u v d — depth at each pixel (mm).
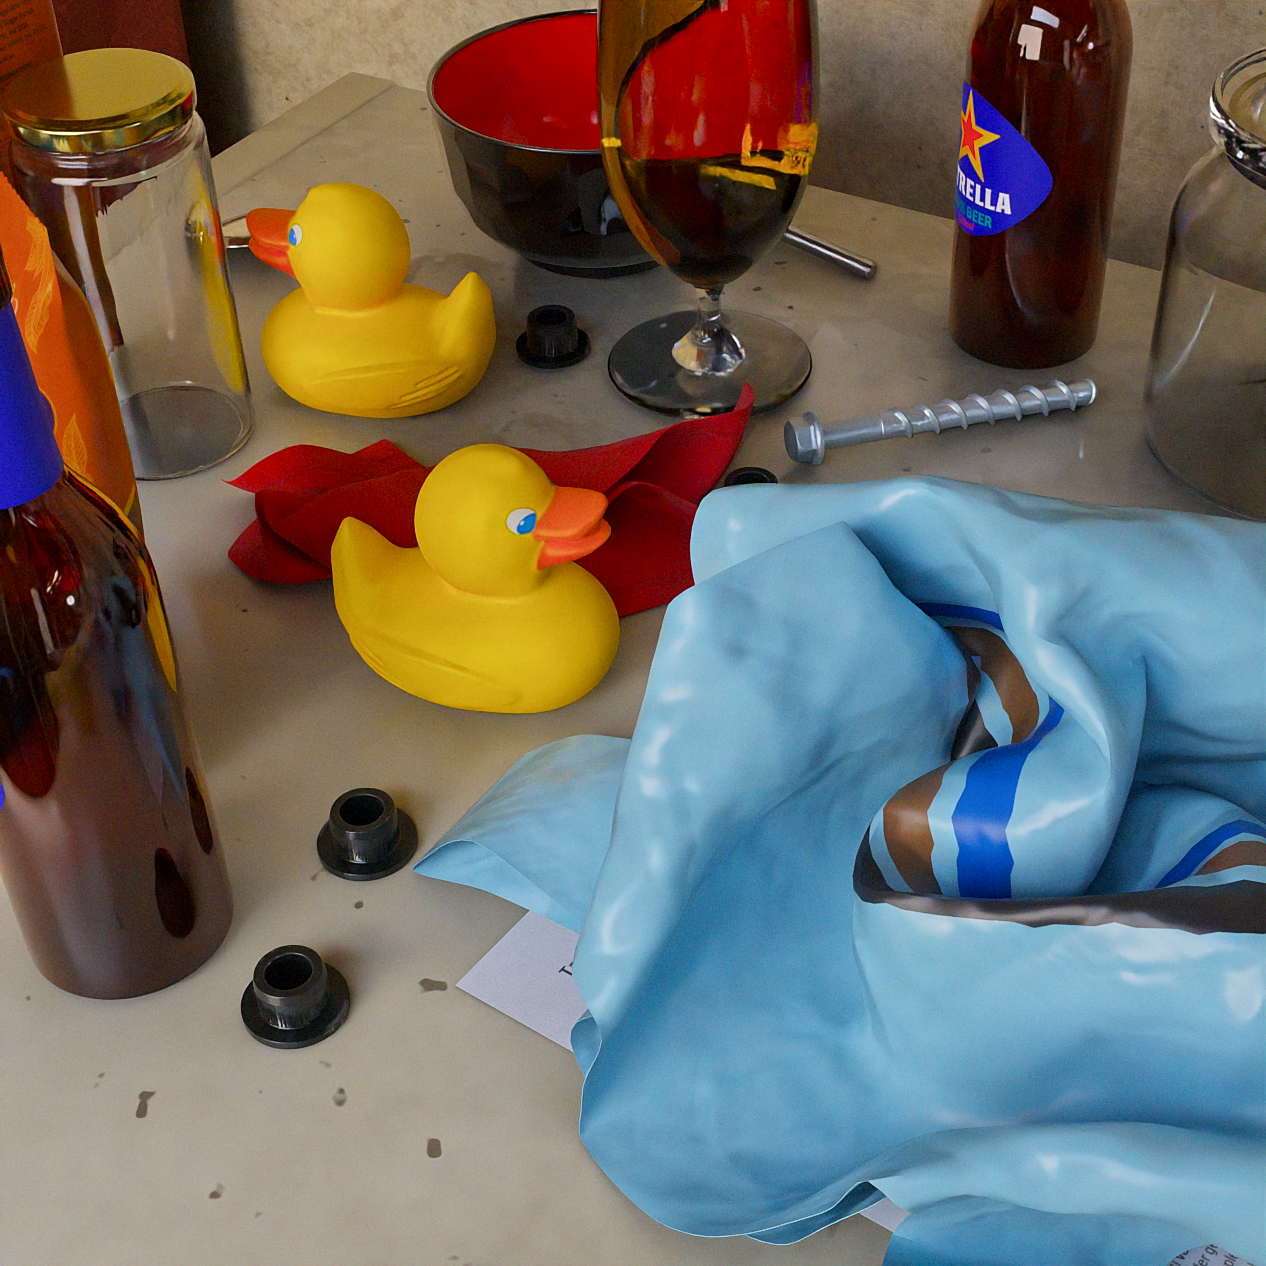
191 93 692
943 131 1016
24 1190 521
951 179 1030
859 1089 533
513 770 618
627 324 836
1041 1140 433
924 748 560
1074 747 504
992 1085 503
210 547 727
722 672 500
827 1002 553
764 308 842
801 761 519
